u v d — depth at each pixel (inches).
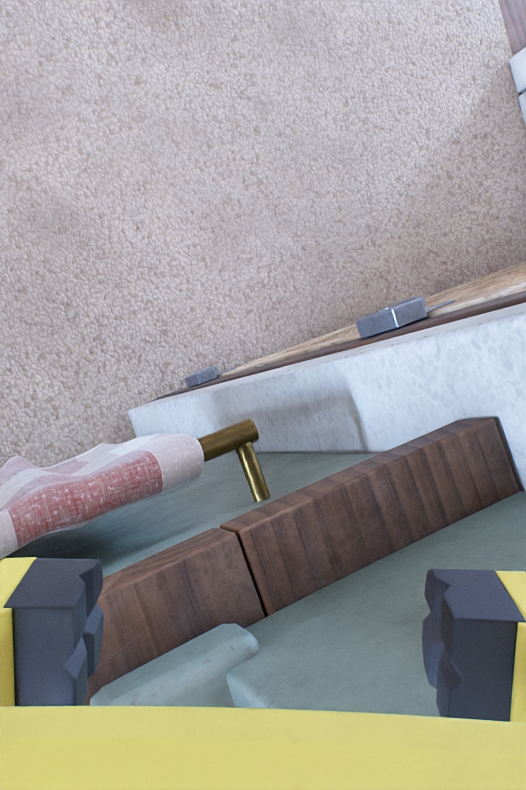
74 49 48.25
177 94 50.47
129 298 48.46
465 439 15.51
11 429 45.44
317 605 13.30
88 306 47.50
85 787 2.47
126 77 49.32
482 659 4.20
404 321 23.01
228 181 51.40
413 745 2.67
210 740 2.66
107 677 12.69
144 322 48.71
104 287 47.93
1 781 2.50
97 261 47.88
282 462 24.40
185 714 2.83
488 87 59.49
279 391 25.43
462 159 58.34
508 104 60.08
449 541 14.20
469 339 15.84
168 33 50.51
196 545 13.67
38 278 46.54
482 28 59.52
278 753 2.61
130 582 12.92
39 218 46.79
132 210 48.89
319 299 53.36
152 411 41.97
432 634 4.73
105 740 2.66
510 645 4.17
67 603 4.21
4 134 46.42
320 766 2.56
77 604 4.25
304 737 2.69
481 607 4.26
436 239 57.15
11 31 46.99
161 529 20.56
